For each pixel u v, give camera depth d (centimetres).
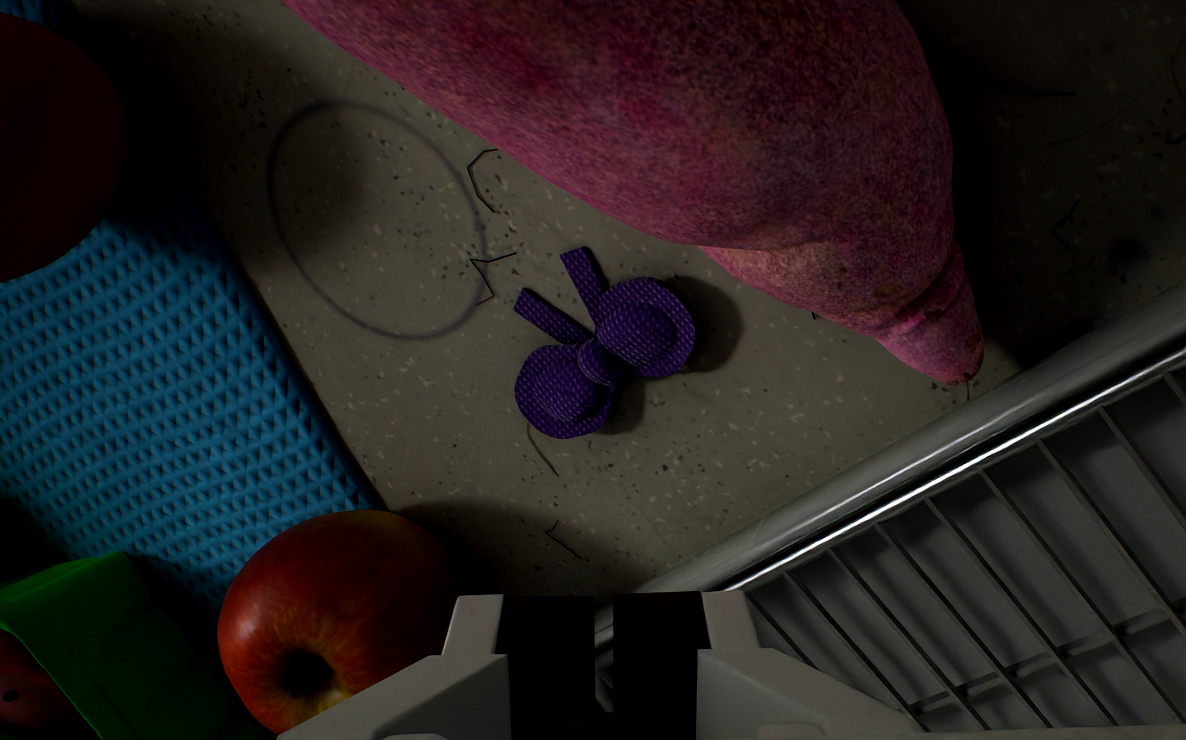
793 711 10.7
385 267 29.0
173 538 37.8
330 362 31.4
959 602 28.4
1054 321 24.1
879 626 29.7
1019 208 23.0
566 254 26.9
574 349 27.8
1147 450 24.6
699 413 28.3
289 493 34.5
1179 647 27.1
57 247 27.1
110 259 31.6
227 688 41.2
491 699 11.4
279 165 28.3
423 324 29.6
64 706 37.2
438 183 27.1
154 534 38.0
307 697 29.8
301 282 30.2
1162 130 21.4
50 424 36.6
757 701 11.1
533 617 12.4
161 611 39.5
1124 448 23.1
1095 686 28.5
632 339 26.7
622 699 12.0
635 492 30.4
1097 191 22.4
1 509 40.0
